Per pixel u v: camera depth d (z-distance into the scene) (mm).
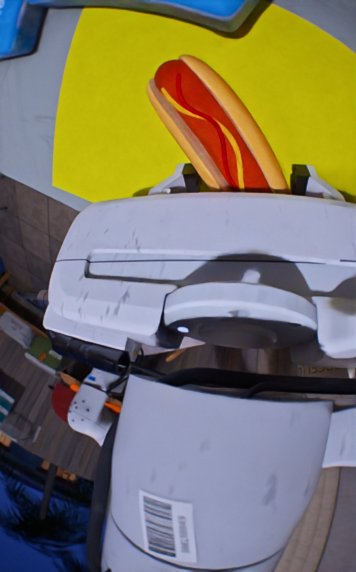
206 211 91
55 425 1877
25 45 61
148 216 97
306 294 67
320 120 90
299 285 69
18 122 131
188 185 132
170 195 102
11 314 2042
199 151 110
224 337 79
